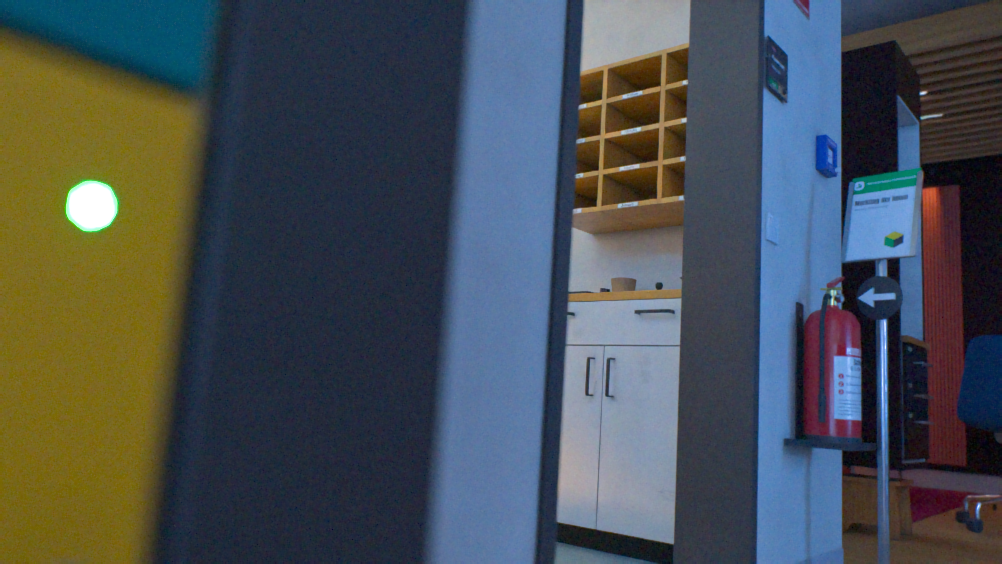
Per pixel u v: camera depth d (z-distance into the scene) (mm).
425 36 497
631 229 3243
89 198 331
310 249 421
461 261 1245
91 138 336
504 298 1323
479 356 1267
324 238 428
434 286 492
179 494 360
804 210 2509
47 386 318
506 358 1319
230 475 378
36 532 312
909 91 3834
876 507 3416
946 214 6458
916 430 3523
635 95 2940
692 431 2182
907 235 2313
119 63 349
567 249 1453
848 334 2282
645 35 3376
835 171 2656
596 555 2585
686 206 2308
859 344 2304
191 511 362
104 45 342
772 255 2276
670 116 2883
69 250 327
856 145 3700
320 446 419
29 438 312
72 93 331
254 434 389
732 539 2060
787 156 2413
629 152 3148
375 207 458
